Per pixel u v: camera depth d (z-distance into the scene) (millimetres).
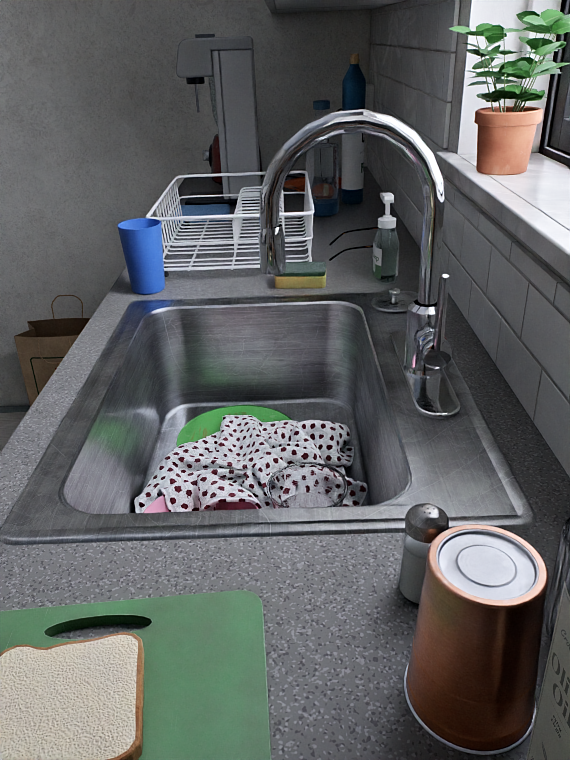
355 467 1021
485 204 853
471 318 1011
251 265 1256
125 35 2071
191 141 2220
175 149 2233
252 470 932
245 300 1152
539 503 638
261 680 463
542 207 757
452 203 1105
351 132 734
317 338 1160
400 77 1557
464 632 388
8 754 410
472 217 988
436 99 1198
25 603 550
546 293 714
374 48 1979
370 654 491
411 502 643
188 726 435
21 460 738
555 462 697
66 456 737
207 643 492
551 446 714
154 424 1103
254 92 1658
